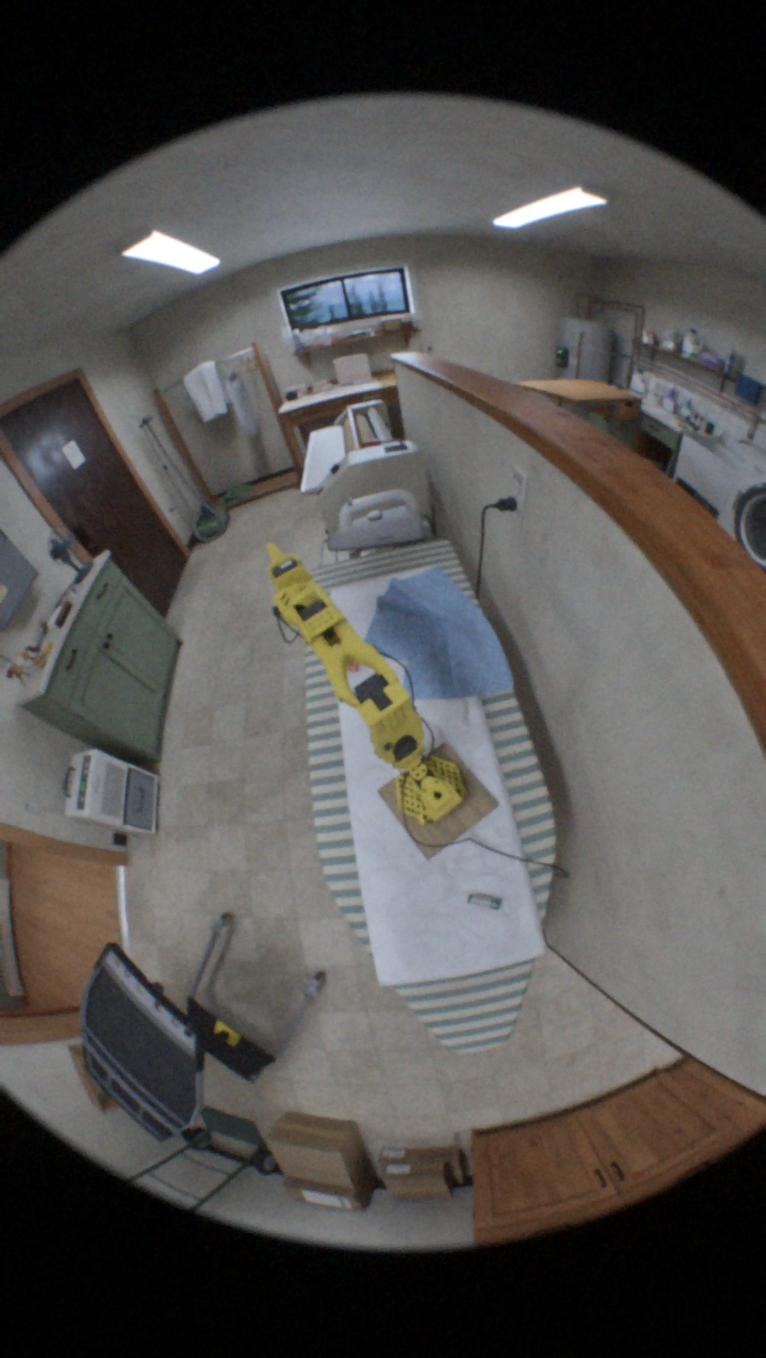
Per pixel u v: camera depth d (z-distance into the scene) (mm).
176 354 1623
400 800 483
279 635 1911
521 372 2450
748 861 162
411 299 1721
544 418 426
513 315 1864
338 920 1093
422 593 726
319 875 1202
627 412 1554
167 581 2275
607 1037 608
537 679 719
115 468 1540
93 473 1321
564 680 578
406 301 1800
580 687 518
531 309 1780
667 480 303
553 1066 584
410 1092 595
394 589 740
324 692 634
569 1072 541
